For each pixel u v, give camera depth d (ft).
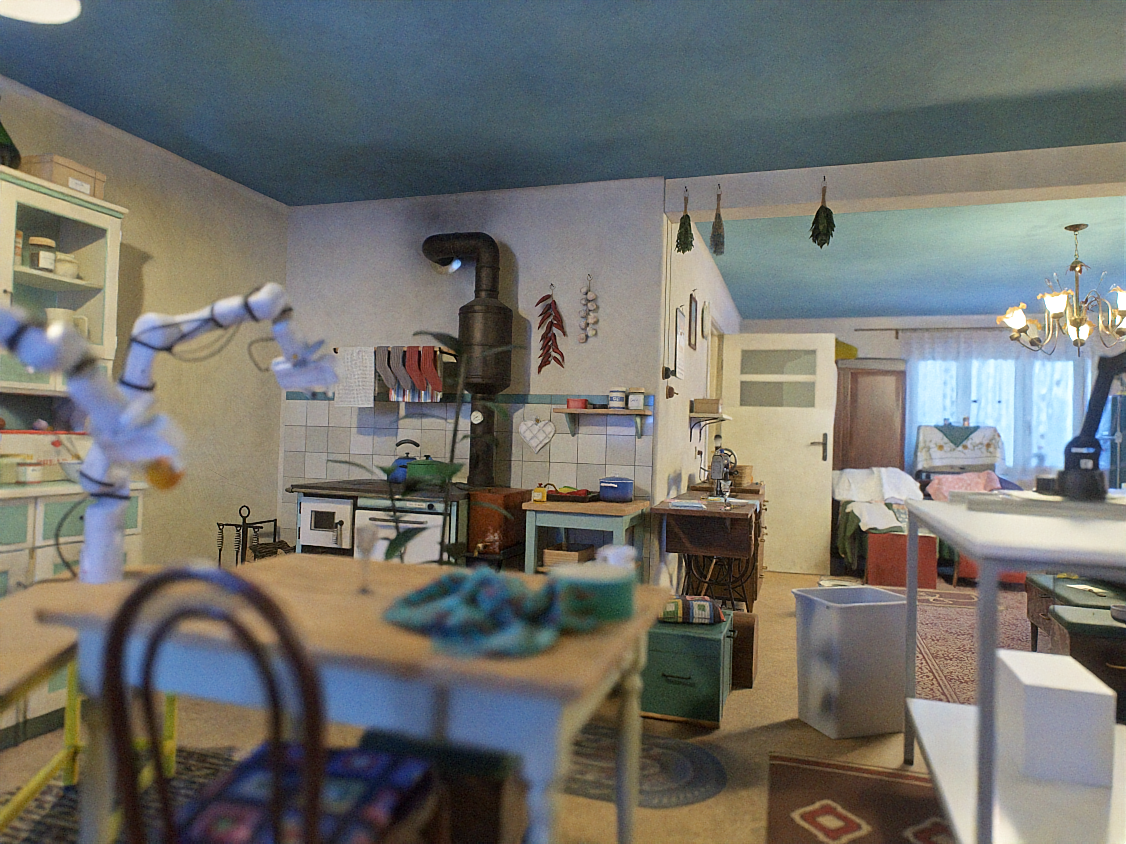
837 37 7.646
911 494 20.298
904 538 18.313
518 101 9.333
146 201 11.182
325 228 13.951
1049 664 6.925
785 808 7.096
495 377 11.710
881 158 10.833
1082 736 6.209
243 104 9.664
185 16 7.623
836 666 8.796
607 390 12.139
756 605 15.907
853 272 18.060
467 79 8.793
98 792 4.347
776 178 11.402
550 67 8.446
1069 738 6.238
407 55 8.274
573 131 10.200
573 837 6.497
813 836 6.606
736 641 10.652
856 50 7.887
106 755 4.382
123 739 3.414
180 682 4.170
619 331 12.106
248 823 3.655
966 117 9.408
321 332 13.908
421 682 3.699
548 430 12.351
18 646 4.539
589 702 4.019
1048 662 6.990
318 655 3.672
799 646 9.427
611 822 6.769
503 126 10.105
